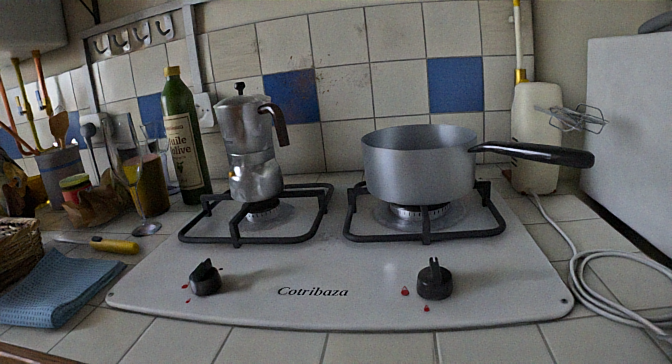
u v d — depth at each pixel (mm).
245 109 474
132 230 579
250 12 694
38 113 862
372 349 281
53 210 737
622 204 422
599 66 453
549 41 618
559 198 511
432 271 319
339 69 703
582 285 303
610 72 426
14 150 929
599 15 577
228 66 734
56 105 841
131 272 420
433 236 416
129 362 275
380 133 555
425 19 642
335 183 712
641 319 234
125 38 749
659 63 323
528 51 626
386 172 443
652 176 354
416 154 413
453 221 468
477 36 636
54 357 276
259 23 693
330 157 770
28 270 431
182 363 276
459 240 422
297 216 552
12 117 813
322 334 306
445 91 684
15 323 317
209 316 330
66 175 722
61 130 686
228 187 763
